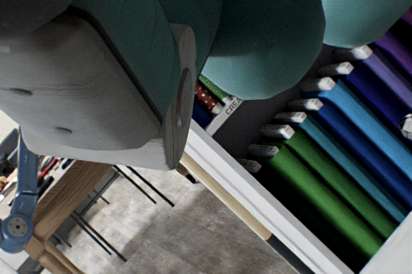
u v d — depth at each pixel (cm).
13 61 8.6
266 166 238.4
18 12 7.7
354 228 241.9
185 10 13.5
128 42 9.7
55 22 8.4
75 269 562.2
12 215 358.2
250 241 428.6
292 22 15.0
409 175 246.2
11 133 750.2
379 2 17.5
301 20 15.1
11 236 354.3
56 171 413.6
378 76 244.6
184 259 484.2
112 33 9.2
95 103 10.0
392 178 244.2
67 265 561.1
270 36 15.0
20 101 10.0
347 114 242.5
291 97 266.1
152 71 10.8
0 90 9.7
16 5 7.6
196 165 248.9
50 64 8.7
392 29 257.5
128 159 12.5
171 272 485.0
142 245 567.1
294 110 256.7
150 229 579.9
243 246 430.9
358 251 246.7
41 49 8.5
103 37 9.0
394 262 67.8
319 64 267.6
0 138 758.8
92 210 764.1
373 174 245.2
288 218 235.8
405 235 69.5
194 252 479.9
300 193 241.5
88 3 8.5
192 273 458.3
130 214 650.4
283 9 15.1
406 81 245.2
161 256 519.7
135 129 11.3
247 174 233.3
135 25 9.7
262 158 244.9
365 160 243.4
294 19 15.1
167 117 12.0
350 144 242.4
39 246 392.9
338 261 238.9
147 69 10.6
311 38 15.3
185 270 469.9
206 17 14.1
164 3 13.3
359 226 242.1
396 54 244.0
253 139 264.0
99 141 11.5
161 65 11.0
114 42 9.3
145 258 541.4
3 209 463.4
